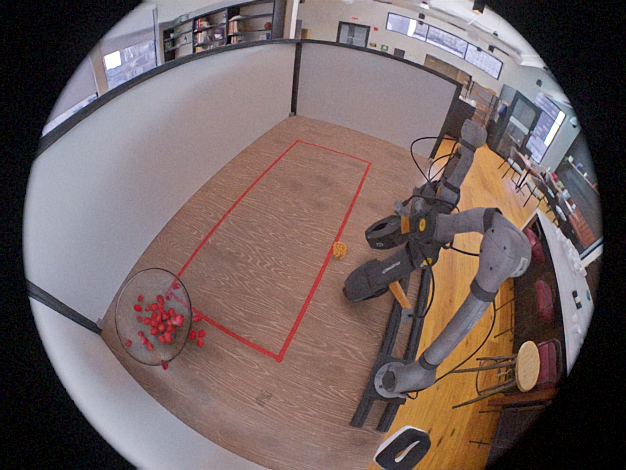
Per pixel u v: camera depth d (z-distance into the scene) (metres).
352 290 0.590
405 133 1.187
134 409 0.235
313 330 0.586
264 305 0.615
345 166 1.047
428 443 0.806
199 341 0.498
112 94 0.266
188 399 0.404
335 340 0.573
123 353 0.422
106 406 0.161
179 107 0.556
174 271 0.636
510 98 2.846
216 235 0.740
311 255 0.732
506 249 0.186
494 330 1.415
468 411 0.964
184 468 0.154
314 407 0.450
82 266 0.364
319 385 0.491
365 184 0.980
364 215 0.862
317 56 0.999
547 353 0.633
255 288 0.643
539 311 0.881
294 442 0.377
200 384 0.443
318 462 0.335
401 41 3.924
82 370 0.183
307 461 0.336
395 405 0.435
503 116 3.310
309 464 0.329
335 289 0.668
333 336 0.579
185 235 0.725
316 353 0.546
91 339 0.336
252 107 0.957
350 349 0.559
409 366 0.380
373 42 4.326
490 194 2.751
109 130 0.333
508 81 2.911
